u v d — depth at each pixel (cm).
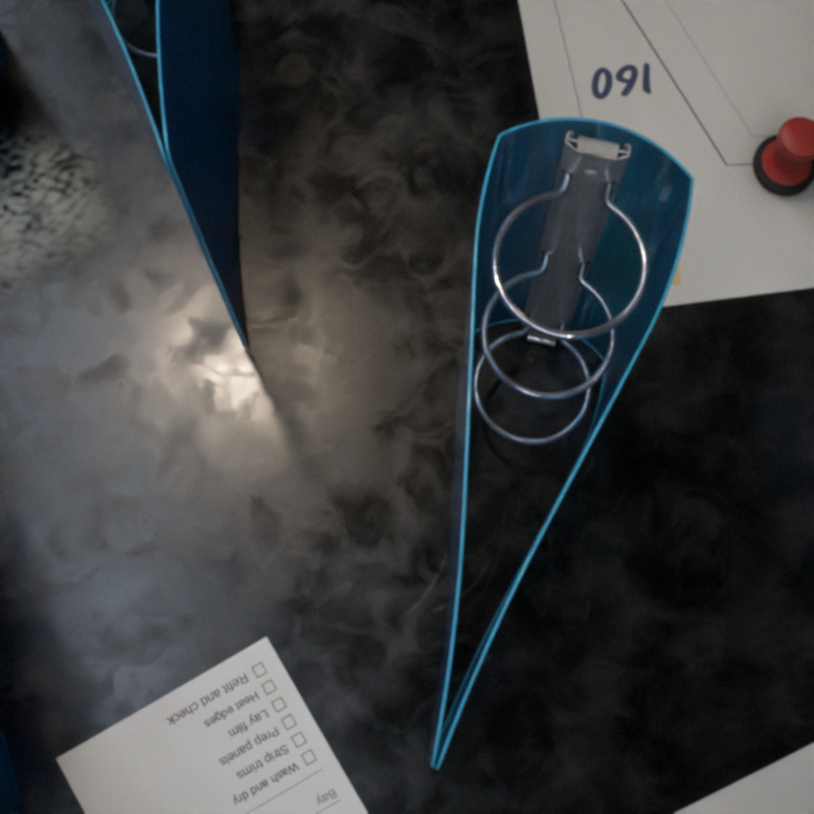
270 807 80.9
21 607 84.0
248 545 84.9
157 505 85.6
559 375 87.5
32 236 90.1
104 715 82.4
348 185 90.8
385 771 81.5
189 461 86.3
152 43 93.6
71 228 90.2
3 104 92.5
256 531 85.1
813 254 89.2
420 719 82.3
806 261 89.1
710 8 93.7
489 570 84.5
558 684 82.7
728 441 86.4
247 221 90.2
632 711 82.3
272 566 84.6
